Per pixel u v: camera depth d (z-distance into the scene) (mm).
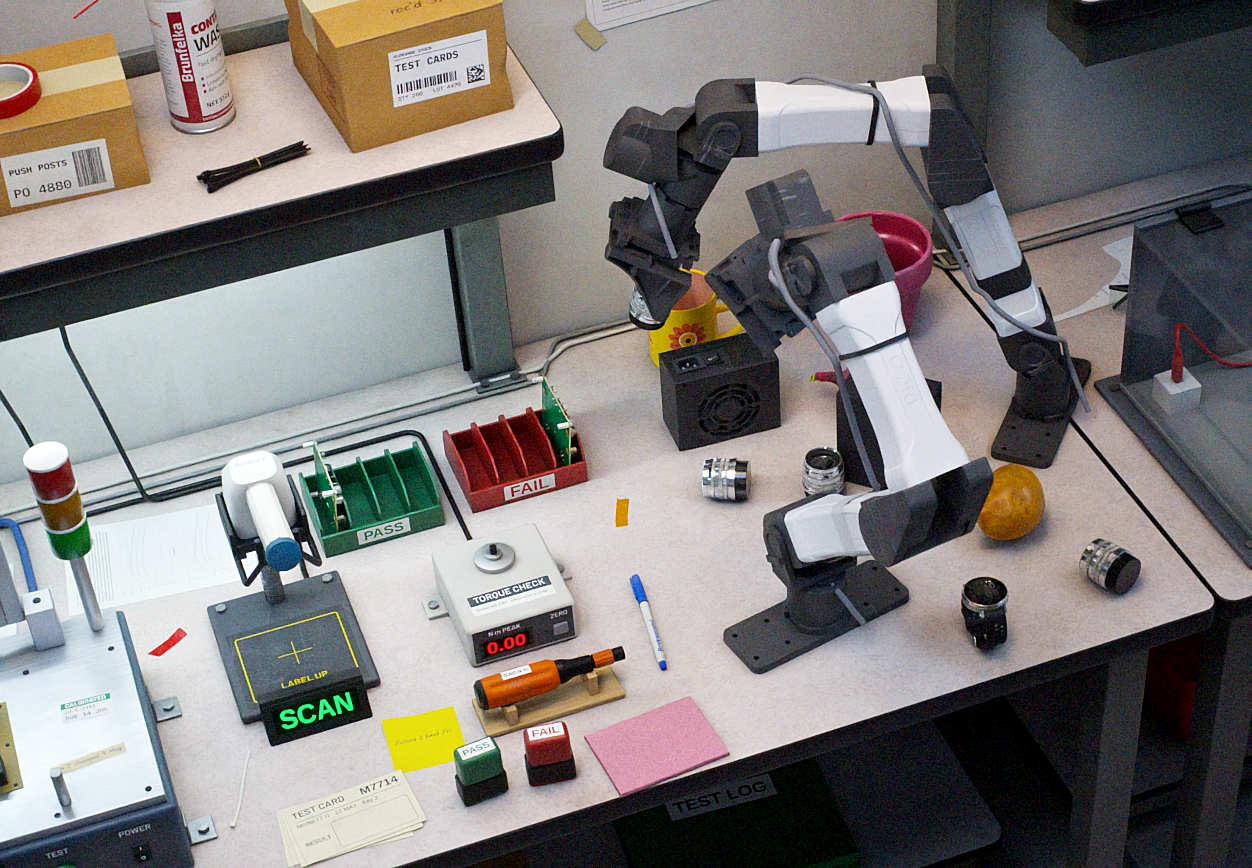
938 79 2388
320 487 2587
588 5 2573
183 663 2430
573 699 2340
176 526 2603
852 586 2437
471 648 2375
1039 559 2463
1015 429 2618
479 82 2232
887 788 3140
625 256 2455
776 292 2149
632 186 2746
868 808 3115
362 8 2199
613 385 2749
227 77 2263
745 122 2360
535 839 2236
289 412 2752
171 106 2262
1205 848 2751
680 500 2579
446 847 2208
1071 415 2645
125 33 2402
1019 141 2909
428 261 2710
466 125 2247
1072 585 2428
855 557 2361
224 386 2718
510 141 2219
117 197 2191
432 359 2800
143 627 2478
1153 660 3147
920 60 2779
